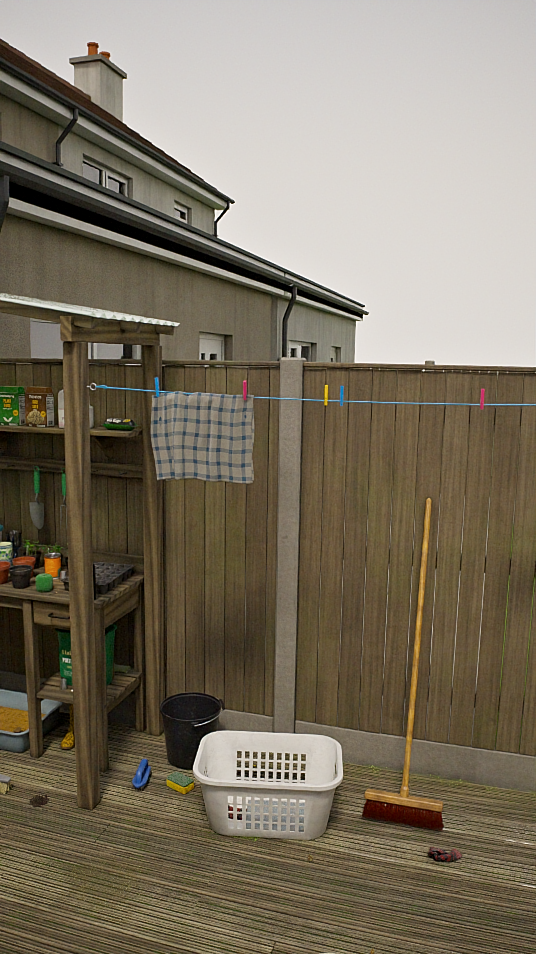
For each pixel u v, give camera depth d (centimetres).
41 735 333.5
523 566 302.0
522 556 301.5
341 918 237.4
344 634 329.3
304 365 315.5
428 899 246.7
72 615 282.4
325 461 320.2
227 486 335.5
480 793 310.3
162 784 314.1
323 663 334.4
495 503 301.4
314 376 316.4
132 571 351.4
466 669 315.3
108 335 287.0
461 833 283.6
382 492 314.7
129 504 351.9
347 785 315.8
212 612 347.4
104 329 283.7
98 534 359.6
